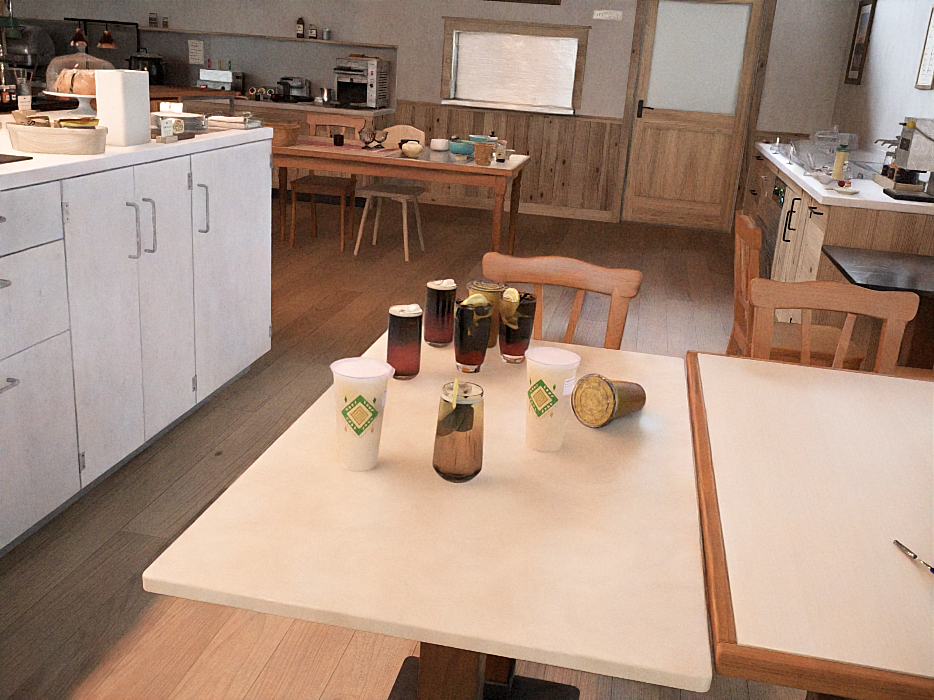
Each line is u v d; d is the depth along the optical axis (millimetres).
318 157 5573
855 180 4734
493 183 5477
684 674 1039
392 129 6434
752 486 1487
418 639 1093
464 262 6360
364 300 5245
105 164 2609
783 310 4903
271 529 1276
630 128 8172
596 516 1379
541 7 7945
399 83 8369
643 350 4715
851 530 1367
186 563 1180
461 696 1453
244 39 8512
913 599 1197
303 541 1251
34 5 8819
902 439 1729
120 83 2774
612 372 2020
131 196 2767
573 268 2460
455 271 6085
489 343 2106
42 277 2396
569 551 1276
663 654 1069
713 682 2211
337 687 2098
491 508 1380
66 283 2512
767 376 2028
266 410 3611
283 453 1510
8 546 2525
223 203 3386
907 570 1267
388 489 1415
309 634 2277
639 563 1259
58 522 2698
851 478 1544
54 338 2480
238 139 3438
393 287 5571
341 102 8029
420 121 8418
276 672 2132
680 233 8061
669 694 2157
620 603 1163
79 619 2268
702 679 1036
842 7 7500
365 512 1341
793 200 4814
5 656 2118
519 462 1542
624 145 8134
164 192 2956
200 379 3383
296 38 8287
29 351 2382
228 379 3627
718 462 1568
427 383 1871
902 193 4121
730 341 3675
